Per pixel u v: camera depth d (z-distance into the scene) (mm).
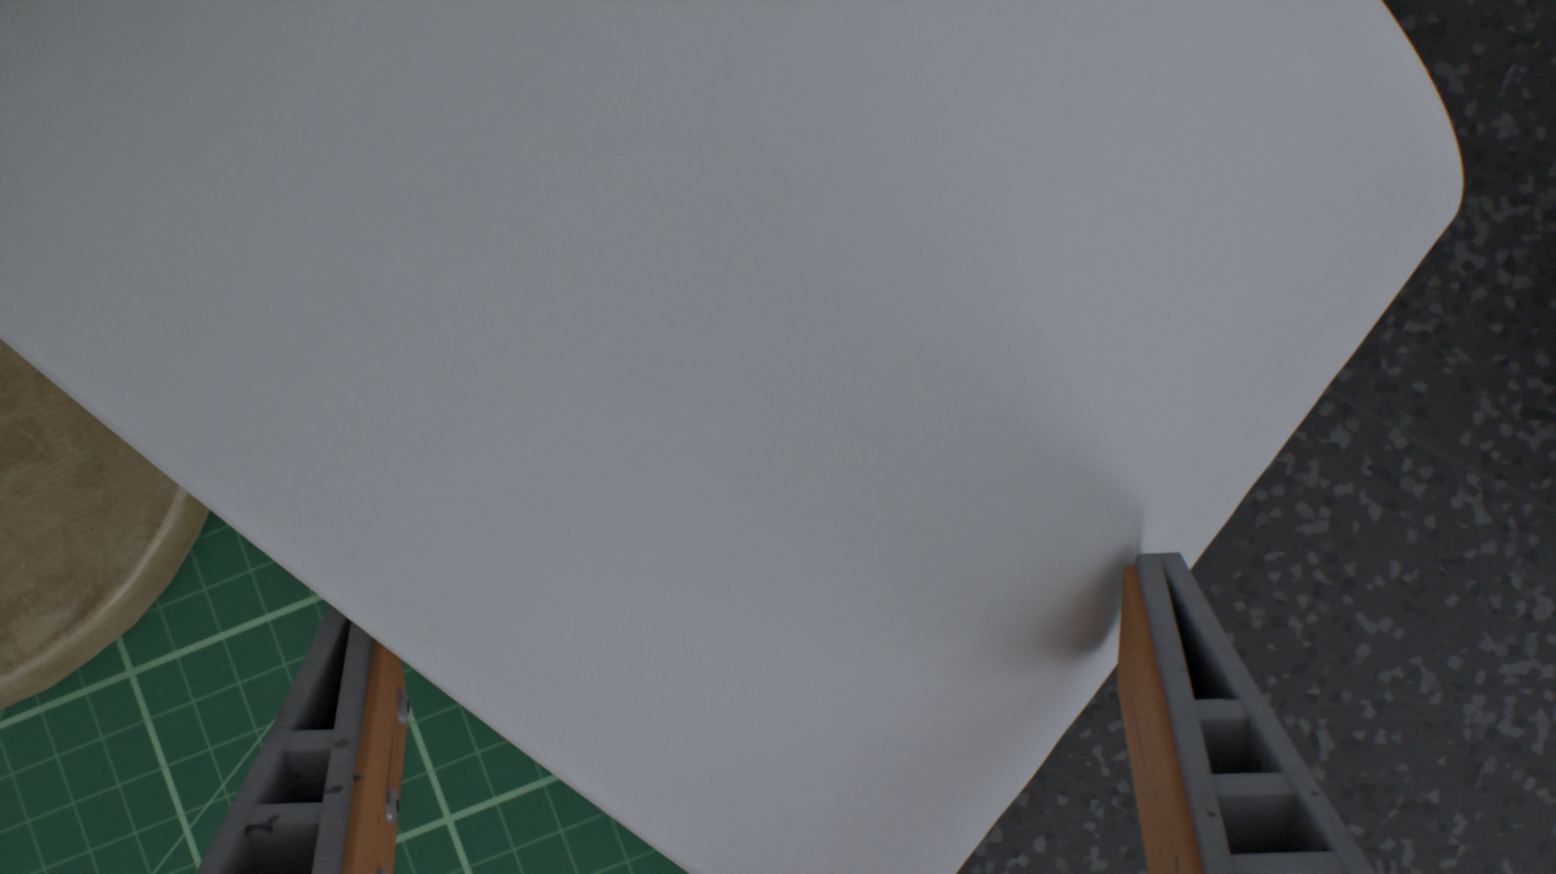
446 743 542
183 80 237
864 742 240
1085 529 244
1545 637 517
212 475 227
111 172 237
